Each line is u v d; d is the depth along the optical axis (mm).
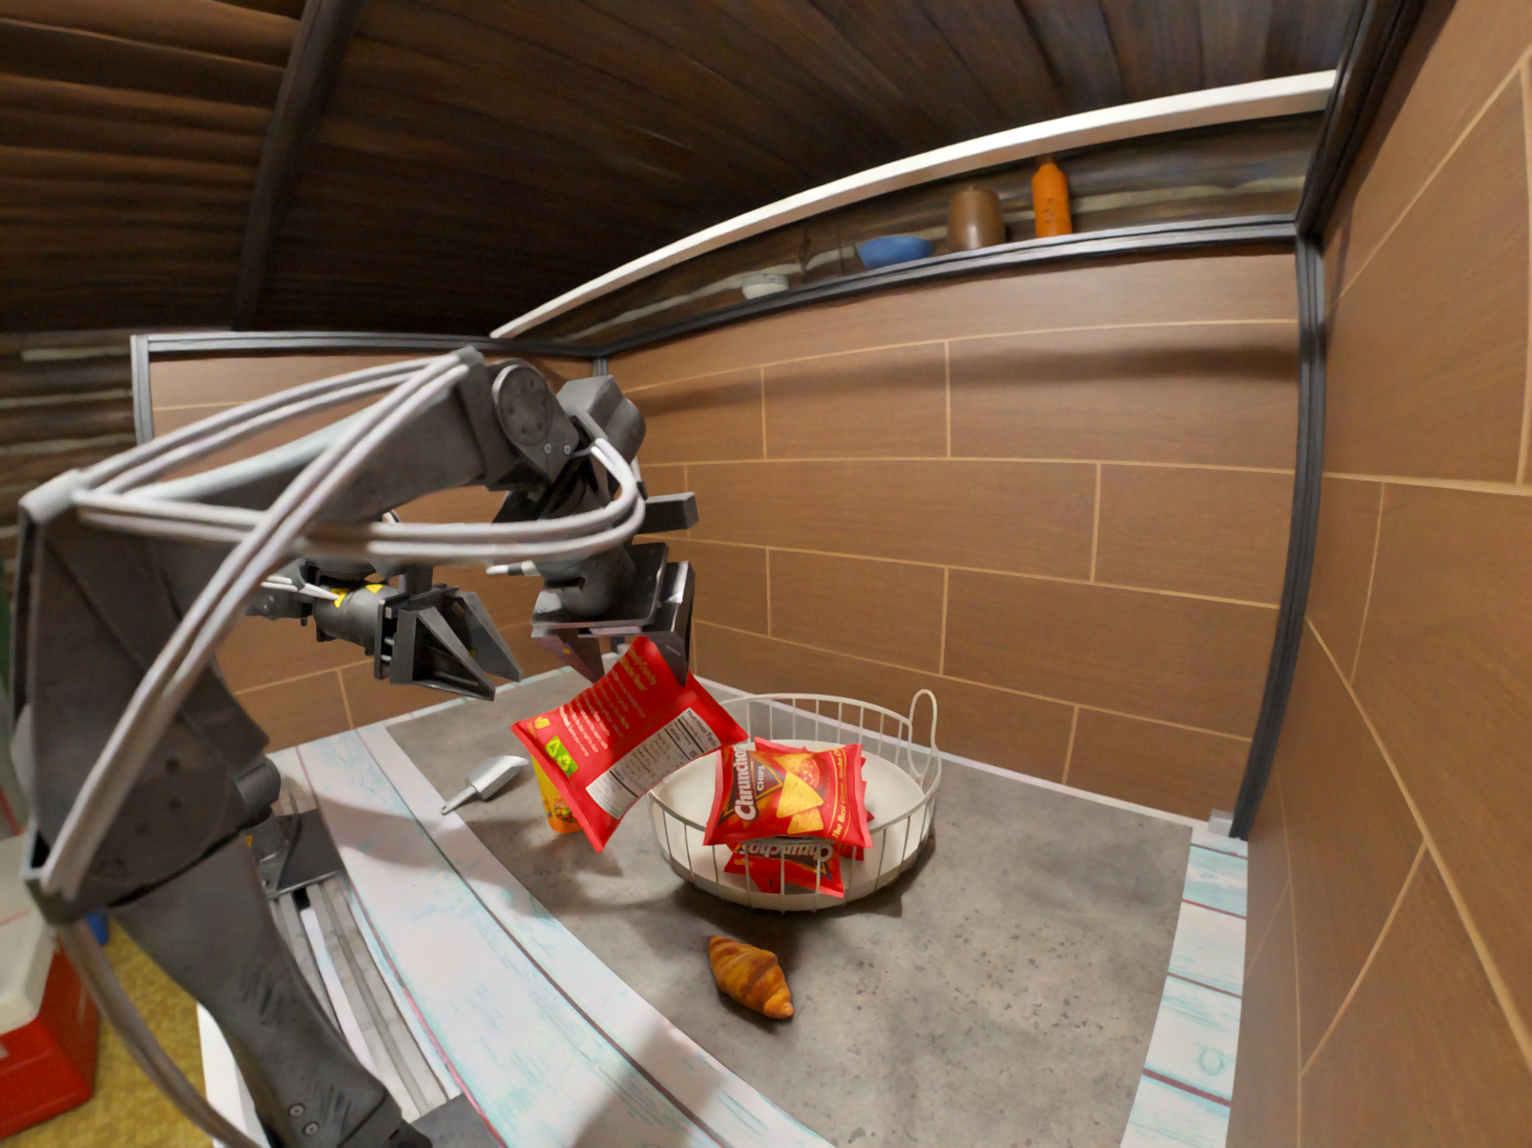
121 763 109
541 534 189
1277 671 582
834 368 1007
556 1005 499
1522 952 98
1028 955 524
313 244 1631
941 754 985
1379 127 245
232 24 627
